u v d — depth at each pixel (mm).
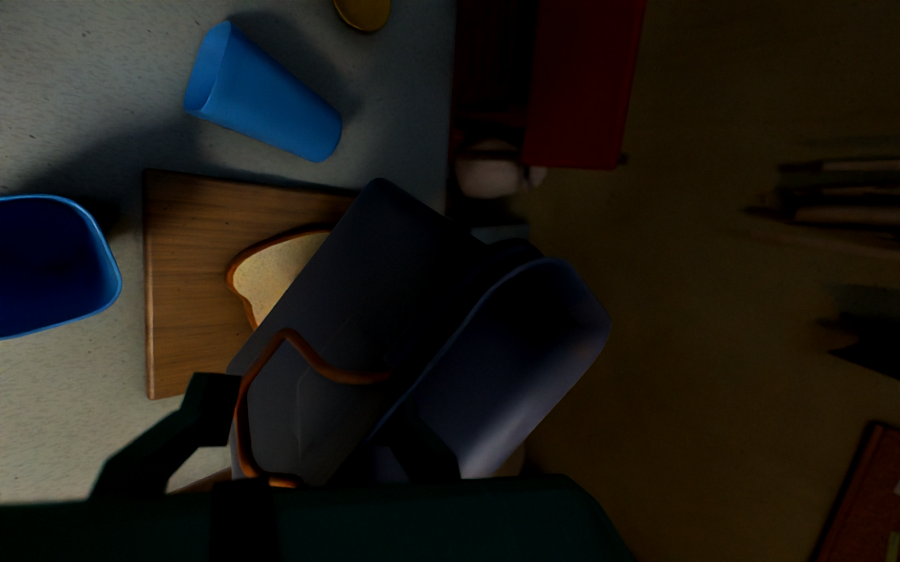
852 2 717
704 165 923
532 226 1310
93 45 240
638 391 1118
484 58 974
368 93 378
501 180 1110
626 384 1142
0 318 188
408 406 148
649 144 1006
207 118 261
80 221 253
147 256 274
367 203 216
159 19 259
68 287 222
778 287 853
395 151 416
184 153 286
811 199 769
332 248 220
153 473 94
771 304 866
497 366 235
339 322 190
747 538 965
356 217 218
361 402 153
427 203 466
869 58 712
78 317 193
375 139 395
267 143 301
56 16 227
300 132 292
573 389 1279
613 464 1209
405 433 143
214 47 279
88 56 240
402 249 181
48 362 261
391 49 384
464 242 162
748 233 879
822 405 826
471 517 111
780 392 876
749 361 911
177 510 84
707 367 978
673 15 928
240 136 309
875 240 737
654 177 1008
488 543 106
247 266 310
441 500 111
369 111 383
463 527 107
